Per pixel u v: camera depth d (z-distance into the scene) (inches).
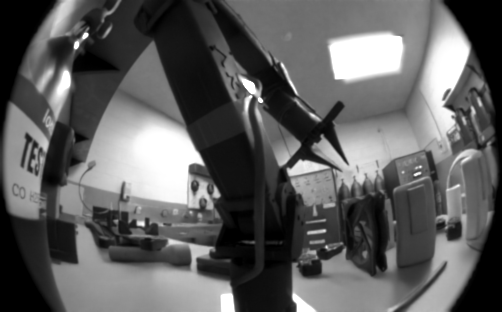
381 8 27.57
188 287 6.94
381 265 5.32
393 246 7.53
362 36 46.38
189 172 109.77
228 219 5.90
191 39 3.67
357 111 106.05
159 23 3.67
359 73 68.68
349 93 87.61
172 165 99.49
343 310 3.44
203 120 4.65
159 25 3.71
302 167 132.83
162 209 84.01
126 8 7.43
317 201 98.94
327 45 55.81
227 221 5.98
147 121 86.17
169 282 7.15
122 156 67.94
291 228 4.83
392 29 35.06
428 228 3.71
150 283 6.30
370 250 6.03
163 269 9.29
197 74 4.11
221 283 8.04
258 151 4.14
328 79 78.18
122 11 7.51
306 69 72.67
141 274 7.22
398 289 2.84
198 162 122.65
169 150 99.43
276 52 63.28
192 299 5.55
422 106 61.97
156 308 3.93
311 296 5.38
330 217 89.81
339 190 105.57
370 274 5.32
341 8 36.05
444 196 45.14
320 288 5.98
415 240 4.14
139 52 13.90
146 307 3.73
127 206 64.29
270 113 12.30
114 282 4.70
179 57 4.06
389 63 55.83
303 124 10.86
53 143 4.36
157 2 3.18
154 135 90.06
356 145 113.28
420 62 43.79
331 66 67.50
